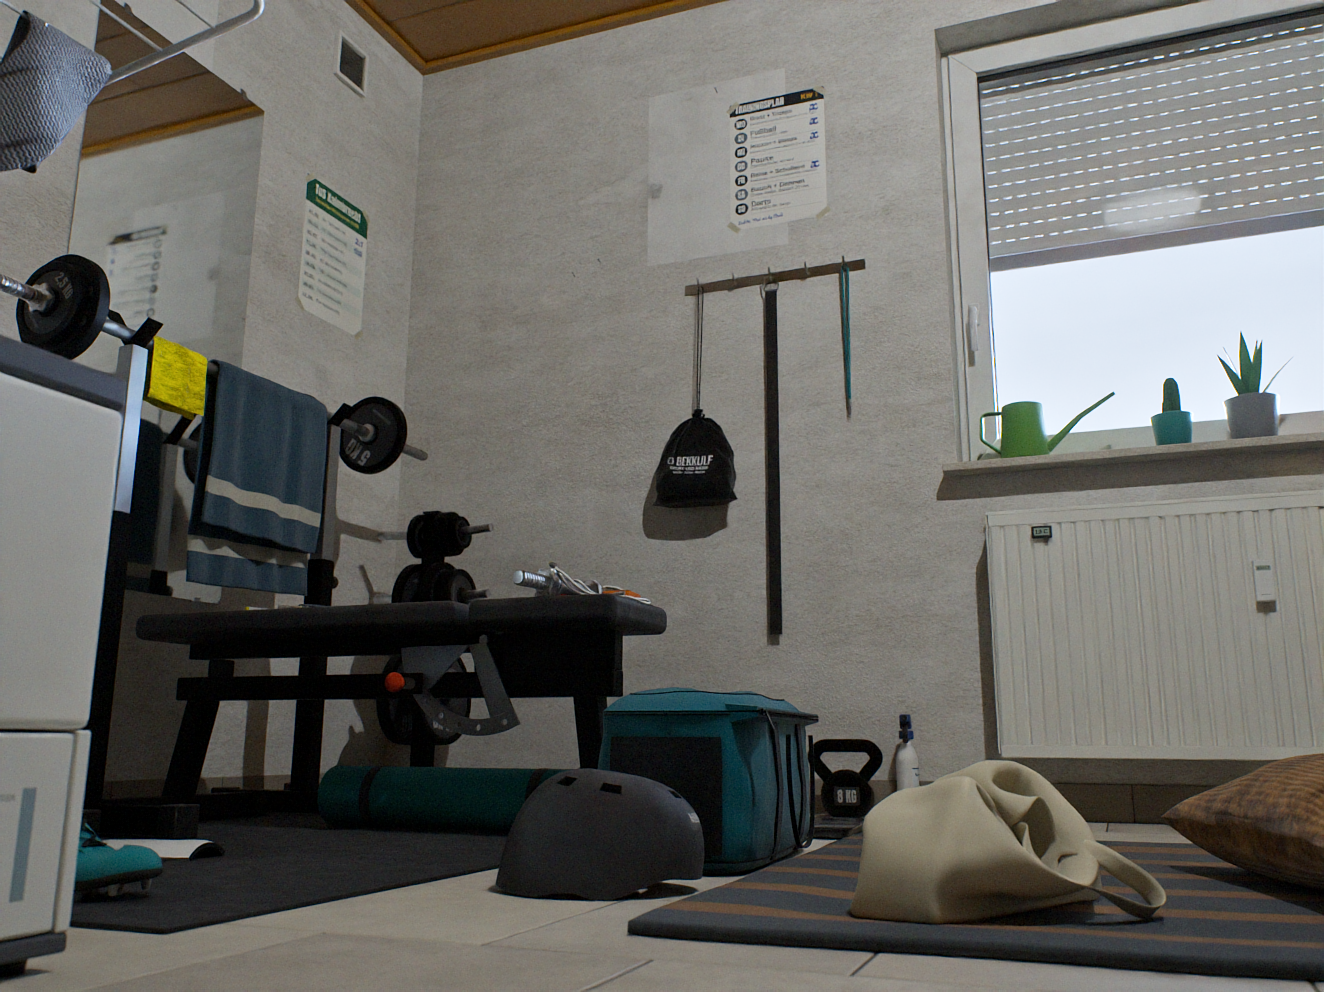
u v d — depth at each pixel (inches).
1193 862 67.74
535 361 140.34
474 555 137.93
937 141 126.29
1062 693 105.01
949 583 115.94
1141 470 111.22
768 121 134.84
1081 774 107.69
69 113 45.64
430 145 153.80
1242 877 60.22
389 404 120.42
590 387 136.62
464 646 87.48
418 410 145.52
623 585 129.64
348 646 92.45
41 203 97.68
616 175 141.45
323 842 78.15
